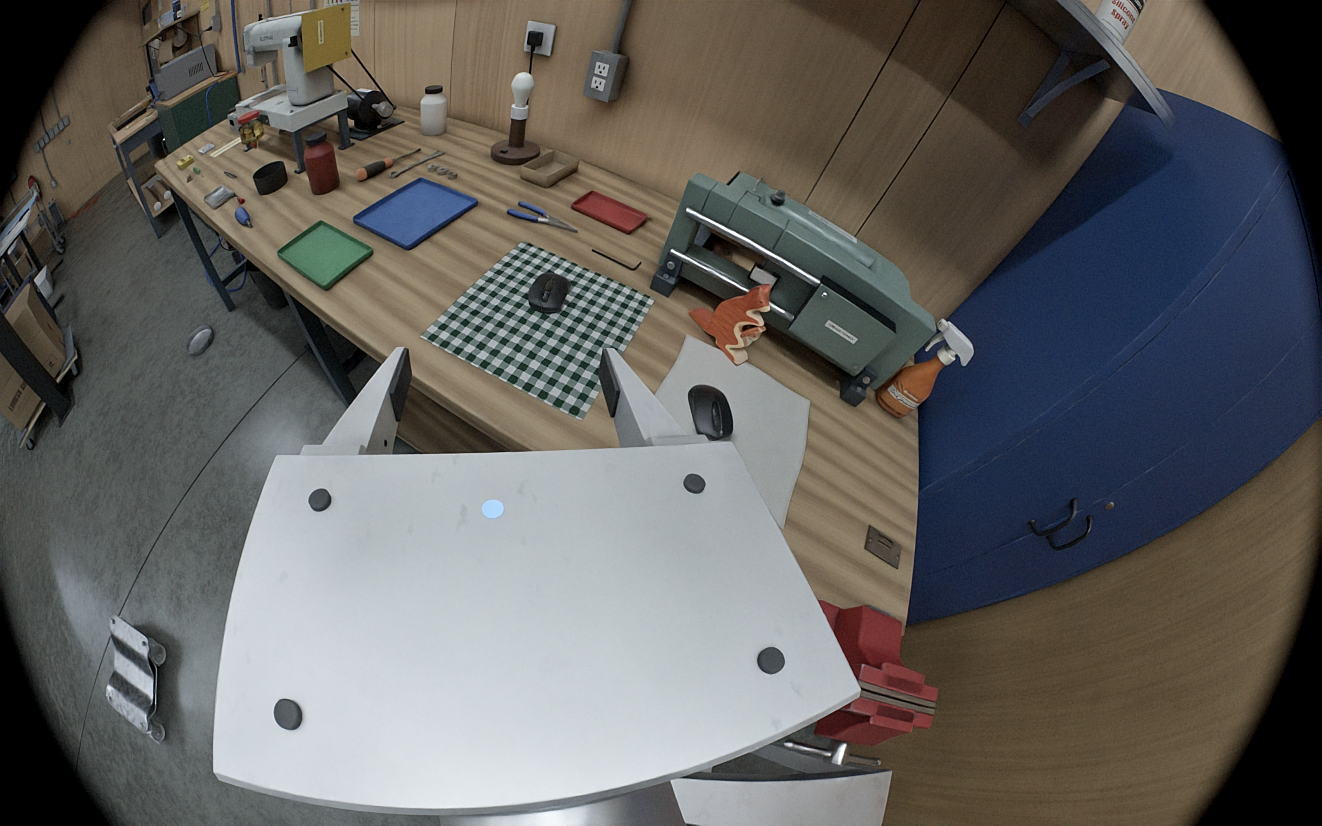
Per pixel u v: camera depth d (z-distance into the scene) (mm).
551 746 53
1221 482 226
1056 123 390
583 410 549
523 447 502
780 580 90
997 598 811
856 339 607
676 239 655
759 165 789
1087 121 340
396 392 141
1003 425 517
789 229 565
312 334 741
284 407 1197
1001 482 559
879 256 741
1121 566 486
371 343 505
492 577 75
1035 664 600
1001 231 617
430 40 754
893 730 299
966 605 901
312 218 600
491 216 722
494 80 826
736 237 591
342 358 1334
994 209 595
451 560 75
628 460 110
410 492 84
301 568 61
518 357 565
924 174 632
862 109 600
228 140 690
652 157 874
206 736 467
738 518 103
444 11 674
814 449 628
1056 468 474
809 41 541
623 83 749
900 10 412
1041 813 290
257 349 1260
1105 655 412
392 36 753
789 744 334
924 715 308
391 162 735
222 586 786
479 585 73
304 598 57
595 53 668
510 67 785
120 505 649
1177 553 330
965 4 335
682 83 708
